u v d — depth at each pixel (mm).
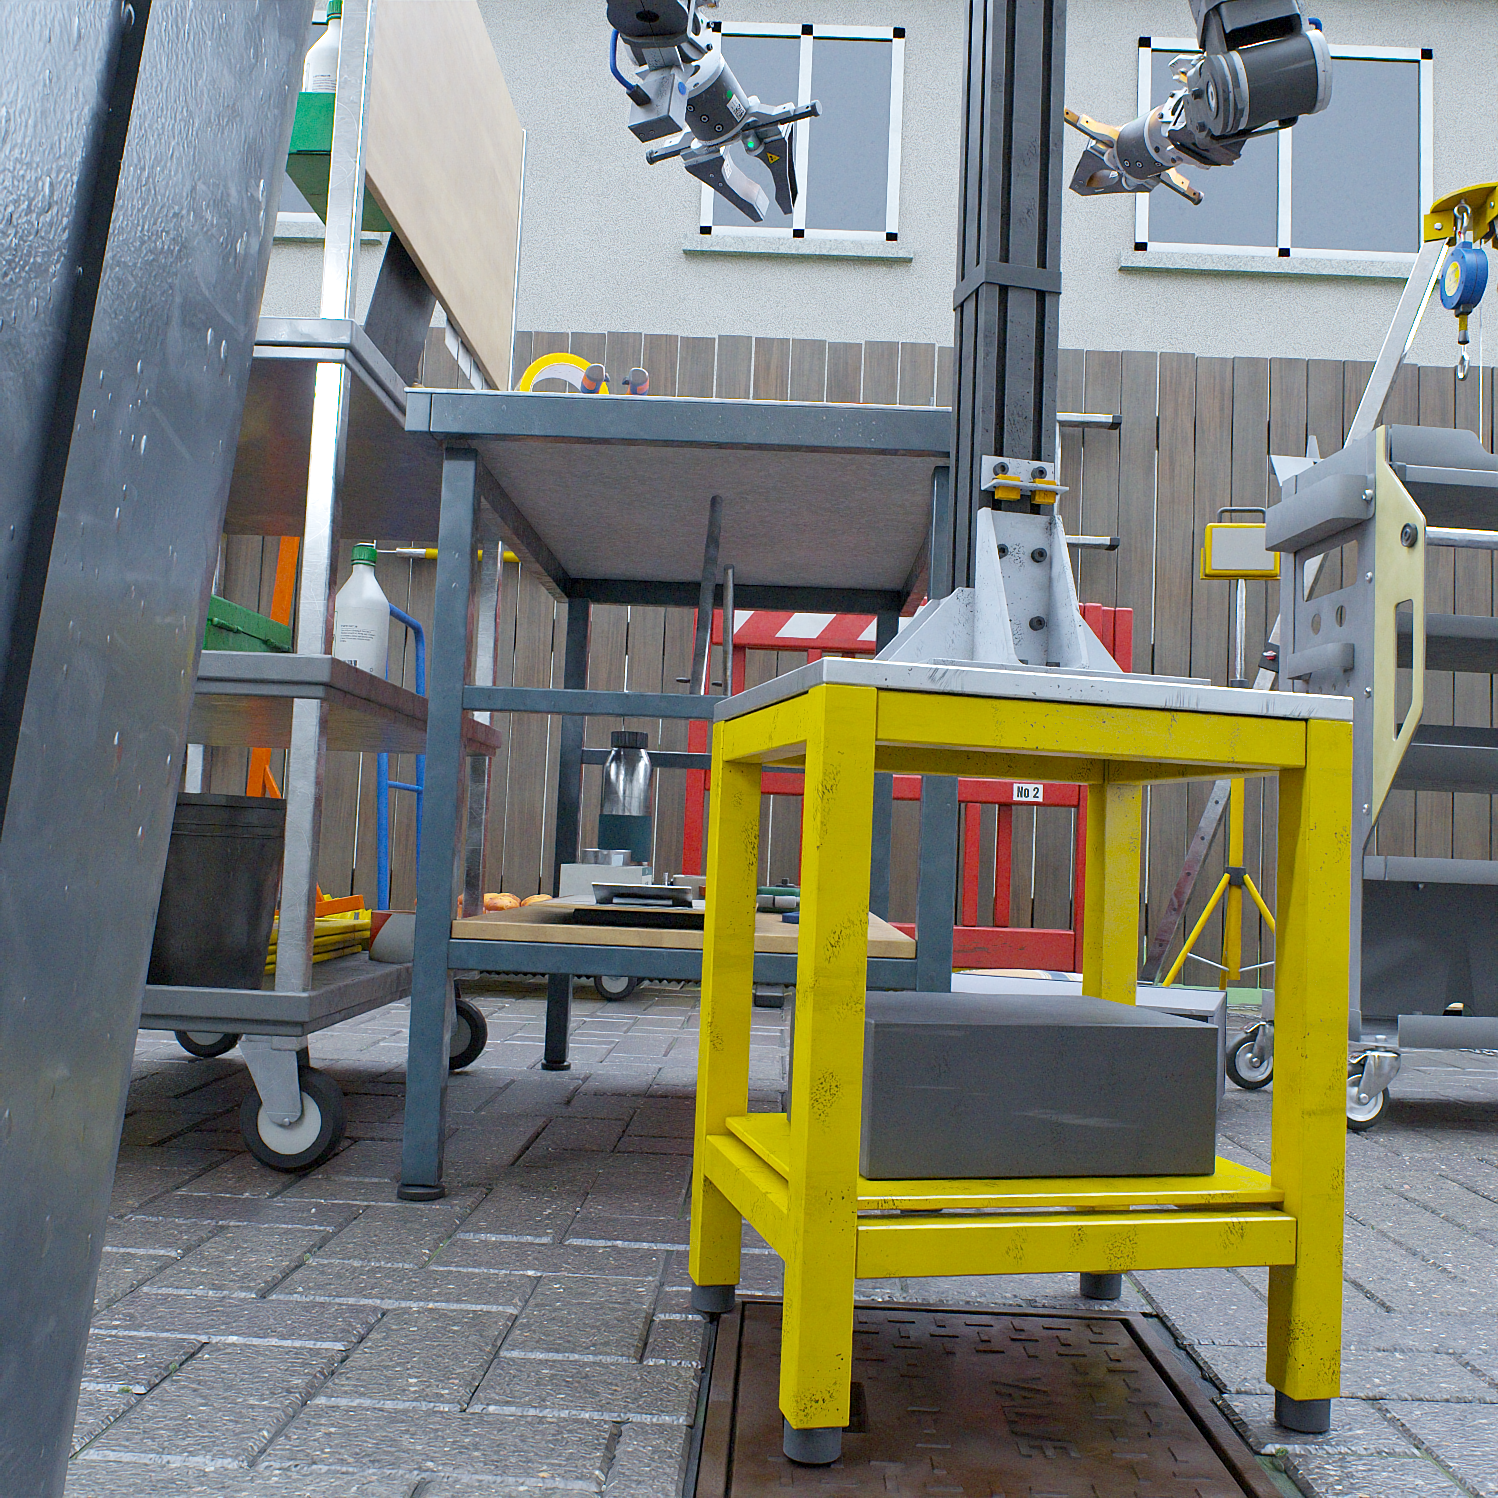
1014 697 910
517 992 3495
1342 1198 940
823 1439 850
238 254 379
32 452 290
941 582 1476
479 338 2167
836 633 3591
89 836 333
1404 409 4074
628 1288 1179
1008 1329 1121
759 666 4050
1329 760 957
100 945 344
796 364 4110
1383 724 2128
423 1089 1447
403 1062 2340
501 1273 1205
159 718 363
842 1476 840
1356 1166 1811
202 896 1538
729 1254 1128
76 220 297
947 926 1451
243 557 4095
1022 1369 1033
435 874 1463
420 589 4080
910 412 1446
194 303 356
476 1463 832
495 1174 1565
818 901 868
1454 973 2474
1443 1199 1635
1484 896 2488
